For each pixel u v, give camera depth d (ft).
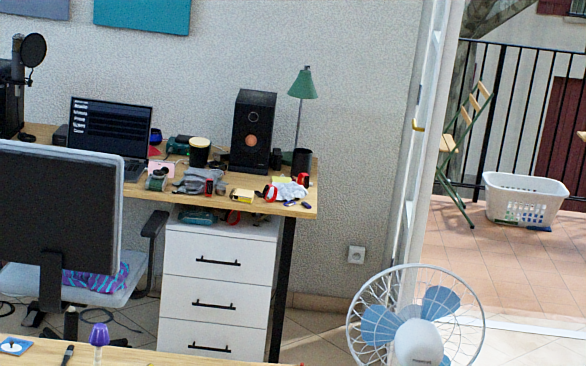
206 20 13.309
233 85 13.588
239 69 13.513
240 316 12.223
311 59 13.442
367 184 14.002
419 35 13.391
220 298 12.150
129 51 13.474
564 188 19.408
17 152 10.113
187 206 12.363
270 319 14.167
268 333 13.747
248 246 11.917
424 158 11.641
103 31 13.395
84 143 12.364
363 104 13.626
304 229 14.249
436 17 13.048
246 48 13.417
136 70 13.557
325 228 14.235
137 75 13.579
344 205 14.113
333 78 13.519
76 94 13.689
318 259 14.395
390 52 13.383
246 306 12.176
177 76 13.568
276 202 11.706
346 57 13.421
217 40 13.392
